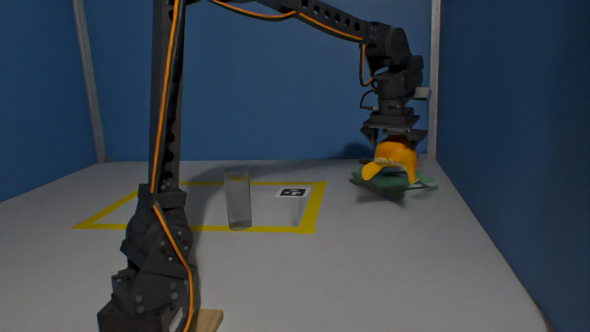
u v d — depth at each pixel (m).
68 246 1.016
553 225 0.632
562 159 0.602
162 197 0.580
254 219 1.134
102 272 0.879
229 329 0.671
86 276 0.865
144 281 0.566
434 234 0.986
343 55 1.654
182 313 0.634
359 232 1.018
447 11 1.405
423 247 0.923
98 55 1.809
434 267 0.834
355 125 1.712
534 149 0.701
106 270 0.887
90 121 1.852
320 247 0.947
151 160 0.596
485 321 0.660
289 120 1.749
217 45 1.720
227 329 0.672
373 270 0.834
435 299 0.726
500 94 0.872
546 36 0.650
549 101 0.642
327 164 1.679
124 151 1.899
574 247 0.569
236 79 1.742
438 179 1.411
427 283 0.777
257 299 0.752
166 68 0.536
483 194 1.003
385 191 1.255
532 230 0.711
